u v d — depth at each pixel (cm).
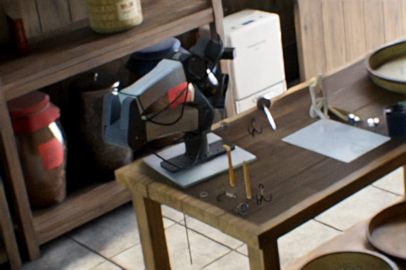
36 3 390.8
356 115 264.4
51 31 391.1
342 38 472.0
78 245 371.8
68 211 374.5
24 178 369.0
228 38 418.3
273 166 244.3
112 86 382.8
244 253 351.1
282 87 447.3
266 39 432.5
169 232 372.1
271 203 226.7
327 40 464.7
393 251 301.2
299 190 230.8
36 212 377.2
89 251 366.5
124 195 386.9
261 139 260.1
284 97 285.2
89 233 379.4
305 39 453.6
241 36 422.0
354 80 290.4
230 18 435.9
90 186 392.2
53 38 382.0
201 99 253.8
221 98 253.4
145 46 376.1
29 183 370.3
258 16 434.9
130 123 224.6
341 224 361.1
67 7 400.7
